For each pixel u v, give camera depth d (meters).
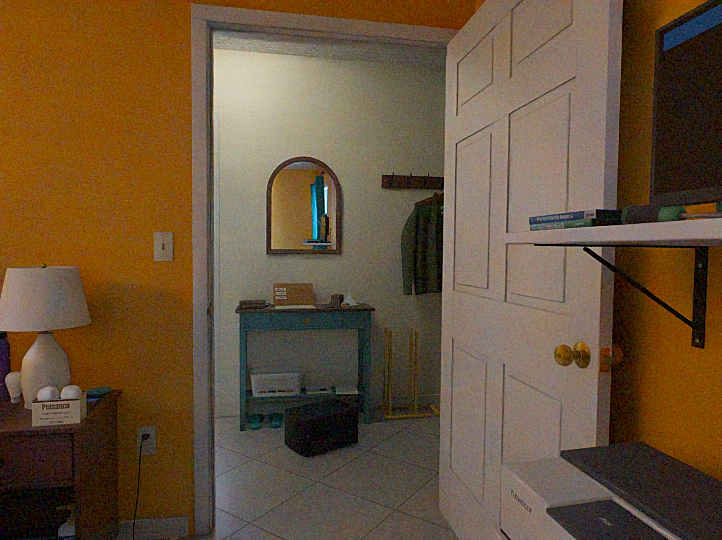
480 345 1.735
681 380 1.041
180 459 1.944
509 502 0.900
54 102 1.803
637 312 1.166
